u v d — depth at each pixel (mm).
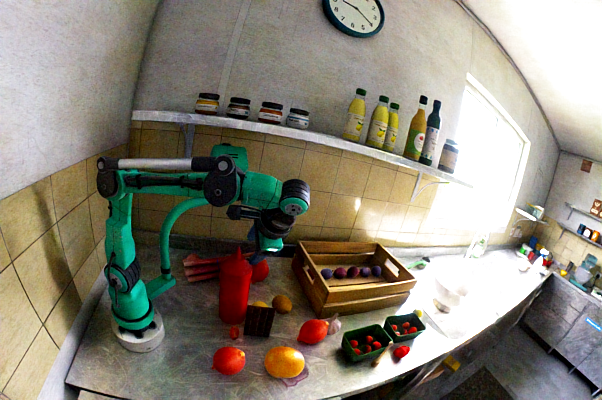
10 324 140
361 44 729
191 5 530
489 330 1447
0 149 137
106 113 455
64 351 262
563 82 685
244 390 397
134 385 310
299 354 449
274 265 917
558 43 468
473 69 875
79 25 213
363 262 1041
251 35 638
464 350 1275
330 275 855
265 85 725
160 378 356
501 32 719
